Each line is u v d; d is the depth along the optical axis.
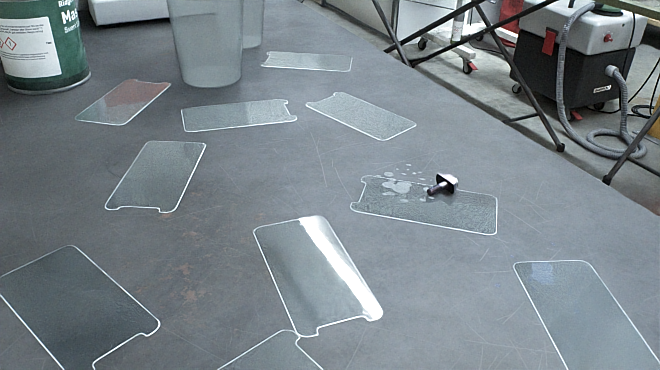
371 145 0.633
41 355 0.371
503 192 0.557
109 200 0.526
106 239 0.477
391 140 0.645
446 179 0.550
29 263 0.448
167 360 0.371
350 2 4.118
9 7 0.665
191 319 0.402
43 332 0.387
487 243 0.487
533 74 2.865
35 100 0.713
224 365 0.368
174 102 0.718
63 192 0.536
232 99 0.730
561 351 0.385
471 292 0.434
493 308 0.420
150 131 0.648
